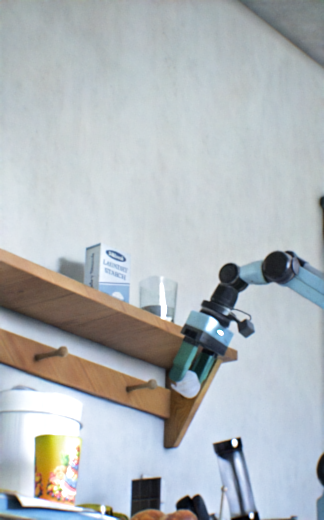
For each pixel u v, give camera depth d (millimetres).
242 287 2302
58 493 1968
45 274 2426
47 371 2624
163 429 2932
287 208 3631
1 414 2132
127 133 3073
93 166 2935
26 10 2860
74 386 2687
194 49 3409
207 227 3269
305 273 2240
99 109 3002
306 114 3854
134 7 3219
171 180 3182
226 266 2298
